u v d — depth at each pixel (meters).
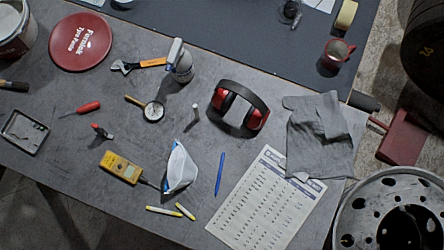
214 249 1.440
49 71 1.573
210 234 1.450
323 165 1.497
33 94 1.554
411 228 2.335
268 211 1.463
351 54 1.669
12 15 1.547
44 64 1.579
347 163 1.498
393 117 2.451
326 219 1.460
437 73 2.173
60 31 1.592
